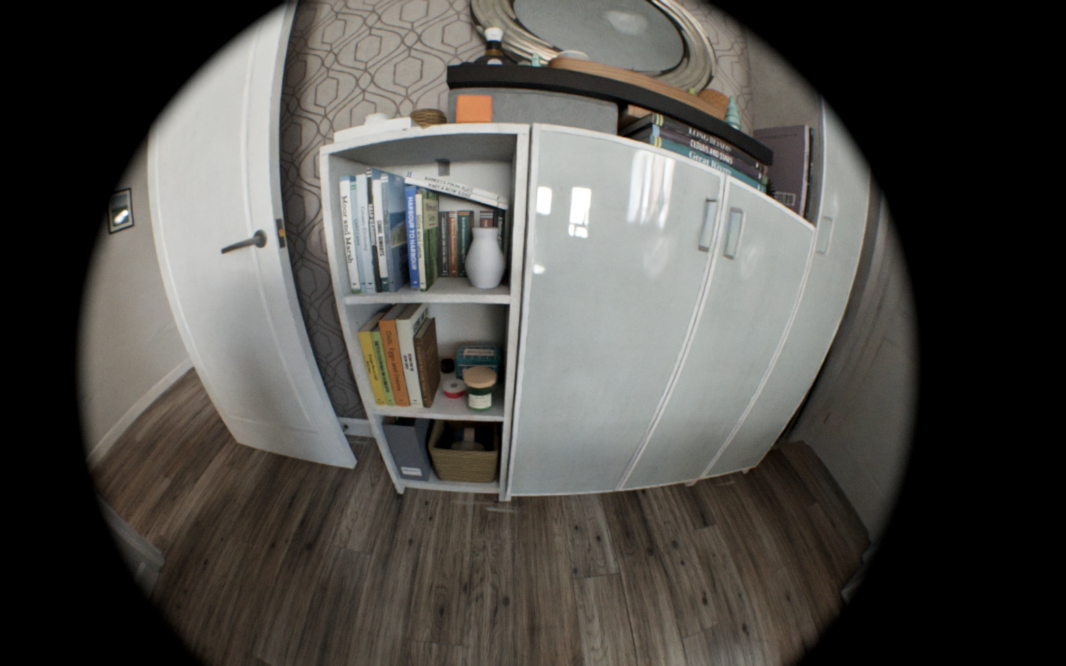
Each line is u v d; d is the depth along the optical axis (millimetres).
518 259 473
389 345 598
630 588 601
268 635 352
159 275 1025
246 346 657
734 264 427
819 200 288
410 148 419
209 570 430
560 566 691
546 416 653
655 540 732
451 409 699
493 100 357
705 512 789
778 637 269
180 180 324
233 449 925
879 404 464
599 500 898
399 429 727
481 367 699
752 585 481
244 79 221
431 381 698
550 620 543
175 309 560
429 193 470
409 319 570
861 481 498
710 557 628
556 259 455
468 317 818
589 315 511
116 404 662
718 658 317
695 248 421
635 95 308
